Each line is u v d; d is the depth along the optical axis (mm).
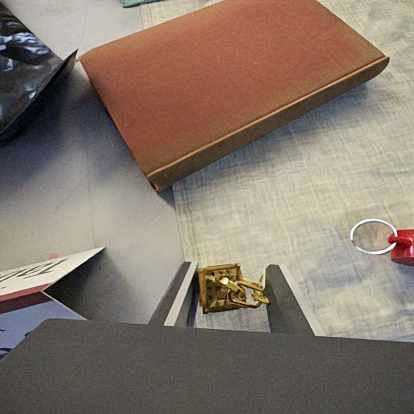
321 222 165
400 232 146
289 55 190
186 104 172
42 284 95
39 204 172
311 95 175
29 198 174
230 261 155
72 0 264
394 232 143
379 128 195
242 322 142
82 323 52
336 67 186
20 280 113
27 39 223
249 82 180
